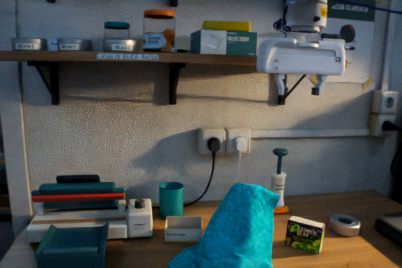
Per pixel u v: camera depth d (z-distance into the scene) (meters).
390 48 1.093
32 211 1.005
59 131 0.971
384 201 1.063
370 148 1.180
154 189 1.062
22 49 0.694
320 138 1.132
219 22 0.780
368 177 1.205
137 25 0.948
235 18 0.994
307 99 1.093
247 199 0.687
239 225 0.684
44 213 0.832
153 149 1.034
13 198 0.973
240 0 0.985
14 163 0.952
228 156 1.084
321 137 1.132
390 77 1.134
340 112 1.126
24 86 0.926
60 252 0.636
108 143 1.005
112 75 0.965
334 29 1.055
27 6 0.883
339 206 1.023
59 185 0.789
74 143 0.986
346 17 1.053
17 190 0.970
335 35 0.685
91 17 0.921
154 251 0.754
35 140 0.963
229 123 1.061
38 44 0.709
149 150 1.032
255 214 0.680
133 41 0.748
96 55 0.711
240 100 1.052
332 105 1.115
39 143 0.967
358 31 1.071
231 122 1.062
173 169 1.060
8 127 0.928
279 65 0.659
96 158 1.008
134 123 1.006
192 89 1.017
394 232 0.793
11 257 0.703
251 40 0.800
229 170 1.095
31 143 0.963
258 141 1.092
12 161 0.950
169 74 0.988
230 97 1.044
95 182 0.810
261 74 1.046
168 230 0.787
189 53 0.747
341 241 0.809
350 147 1.163
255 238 0.669
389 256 0.738
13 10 0.867
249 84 1.046
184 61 0.748
